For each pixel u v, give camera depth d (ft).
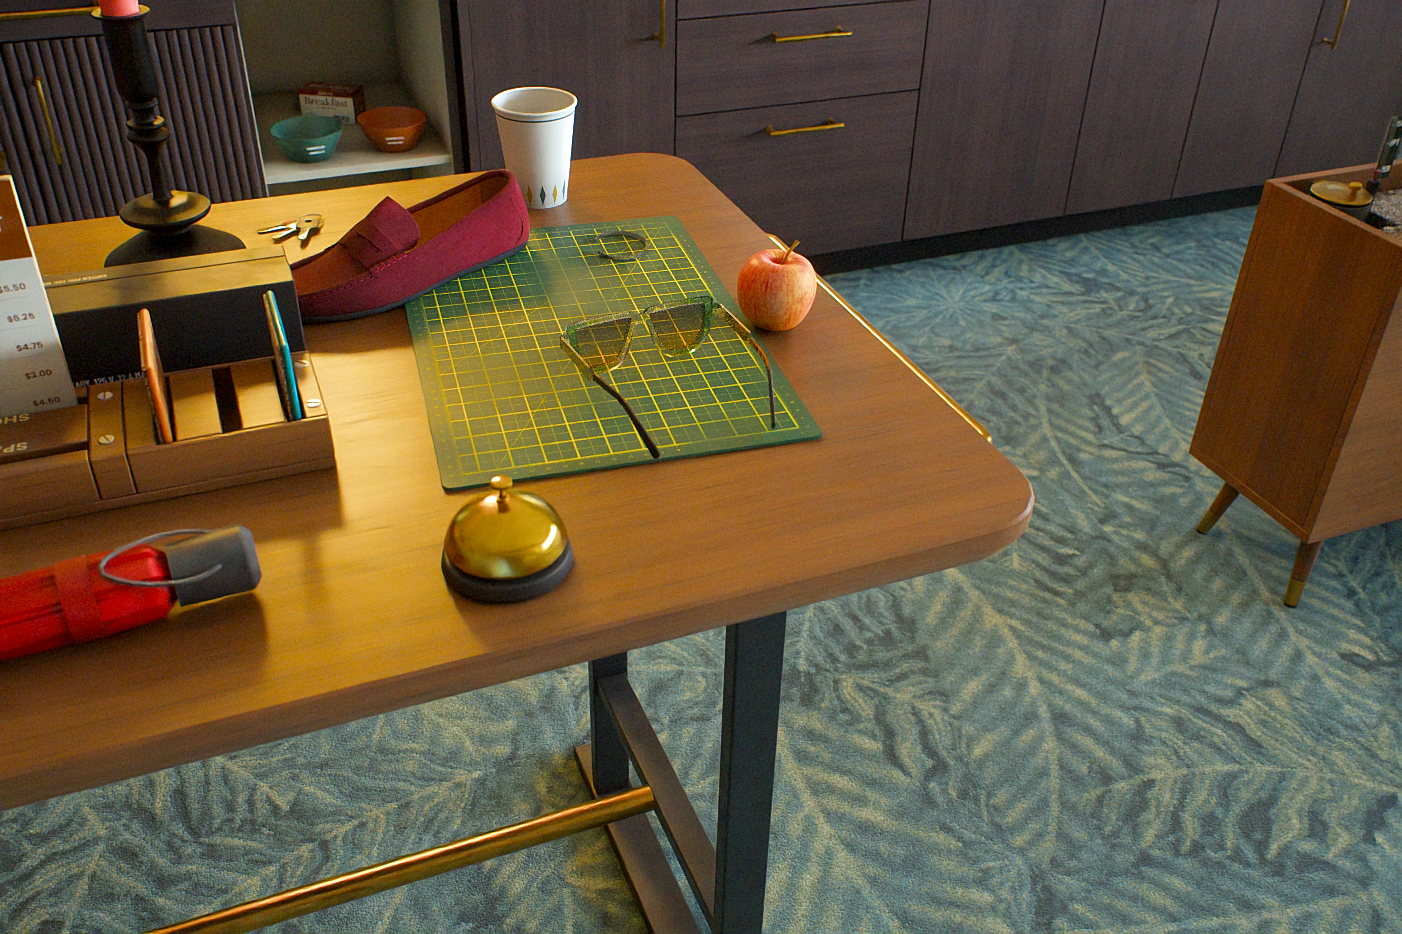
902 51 9.740
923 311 10.382
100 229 4.291
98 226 4.311
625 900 5.595
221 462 3.018
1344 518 6.942
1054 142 10.761
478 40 8.474
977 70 10.089
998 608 7.296
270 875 5.664
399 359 3.600
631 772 6.210
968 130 10.361
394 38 10.114
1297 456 6.876
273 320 3.060
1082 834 5.954
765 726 3.921
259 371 3.237
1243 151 11.643
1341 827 6.022
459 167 8.962
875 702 6.645
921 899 5.633
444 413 3.345
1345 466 6.684
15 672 2.526
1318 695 6.760
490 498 2.760
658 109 9.228
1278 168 11.928
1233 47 10.953
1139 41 10.540
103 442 2.944
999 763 6.311
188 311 3.264
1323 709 6.674
